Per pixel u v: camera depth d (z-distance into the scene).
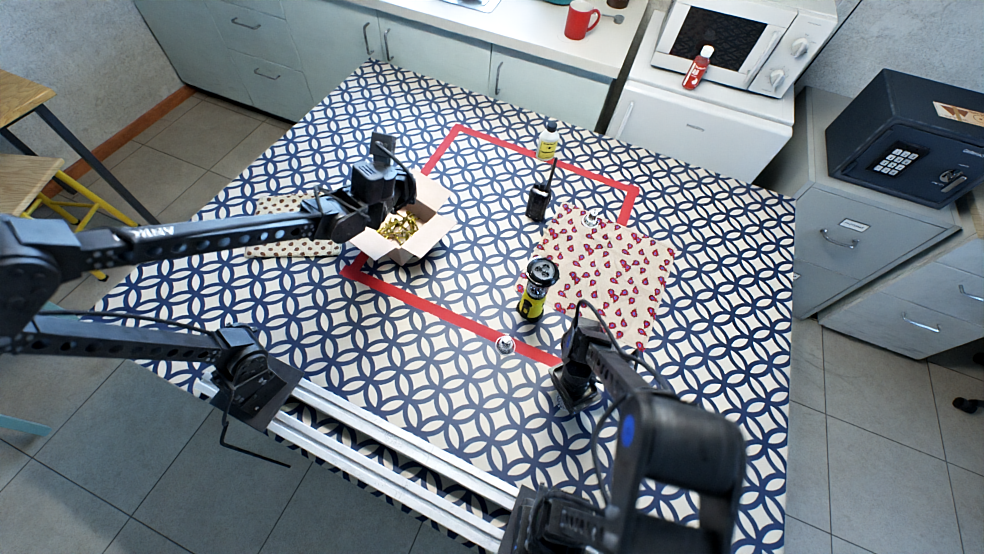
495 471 0.854
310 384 0.889
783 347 1.044
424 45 1.576
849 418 1.662
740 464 0.311
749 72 1.306
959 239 1.335
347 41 1.706
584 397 0.829
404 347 0.988
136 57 2.160
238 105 2.473
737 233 1.240
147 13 2.062
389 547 1.346
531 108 1.606
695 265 1.167
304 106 2.143
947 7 1.358
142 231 0.491
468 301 1.064
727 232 1.240
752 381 0.991
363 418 0.859
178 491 1.397
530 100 1.580
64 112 1.960
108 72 2.068
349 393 0.922
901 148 1.226
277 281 1.064
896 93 1.232
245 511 1.377
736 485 0.310
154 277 1.050
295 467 1.456
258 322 1.001
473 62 1.549
